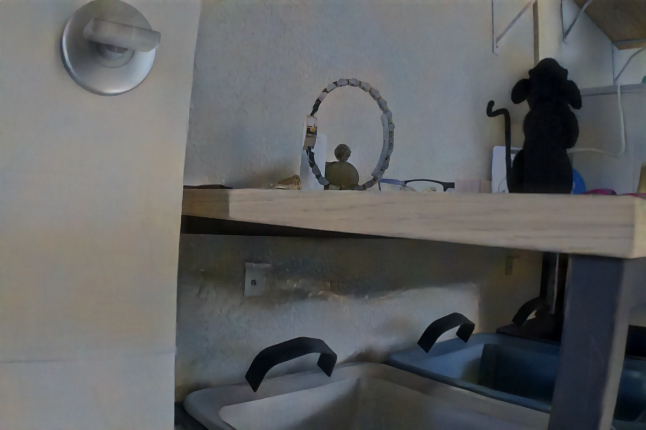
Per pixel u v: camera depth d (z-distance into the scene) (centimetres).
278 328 58.6
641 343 80.6
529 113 26.7
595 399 14.3
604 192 28.1
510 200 17.2
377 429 55.6
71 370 25.1
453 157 80.9
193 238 51.1
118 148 26.7
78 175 25.4
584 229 15.0
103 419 26.2
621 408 58.6
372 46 67.6
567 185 24.3
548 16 107.1
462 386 52.8
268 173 57.0
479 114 86.1
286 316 59.3
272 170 57.3
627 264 14.5
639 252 14.2
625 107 94.6
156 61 27.9
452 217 19.1
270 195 28.4
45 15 23.7
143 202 27.8
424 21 75.2
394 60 70.6
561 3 112.5
